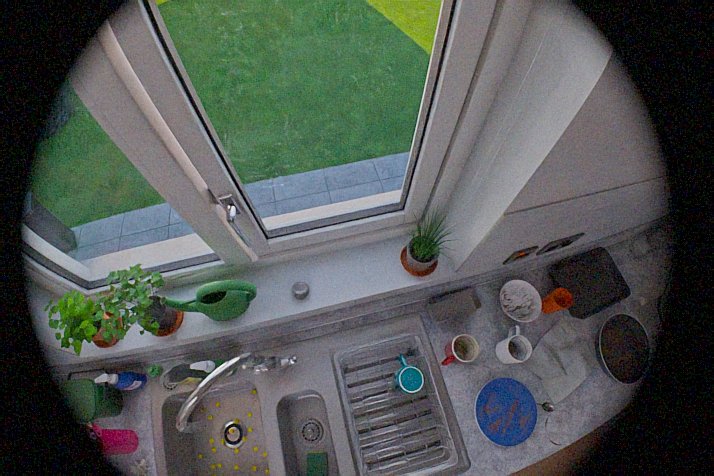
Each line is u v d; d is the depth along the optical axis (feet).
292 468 2.644
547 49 1.193
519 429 2.539
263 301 2.716
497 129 1.734
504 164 1.753
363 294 2.730
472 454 2.499
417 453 2.475
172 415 2.855
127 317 1.999
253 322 2.622
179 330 2.589
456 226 2.592
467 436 2.579
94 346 2.500
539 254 2.913
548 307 2.992
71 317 2.084
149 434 2.594
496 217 1.967
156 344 2.527
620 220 2.784
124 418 2.654
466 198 2.313
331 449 2.880
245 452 3.019
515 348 2.939
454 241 2.697
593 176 1.740
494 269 3.057
